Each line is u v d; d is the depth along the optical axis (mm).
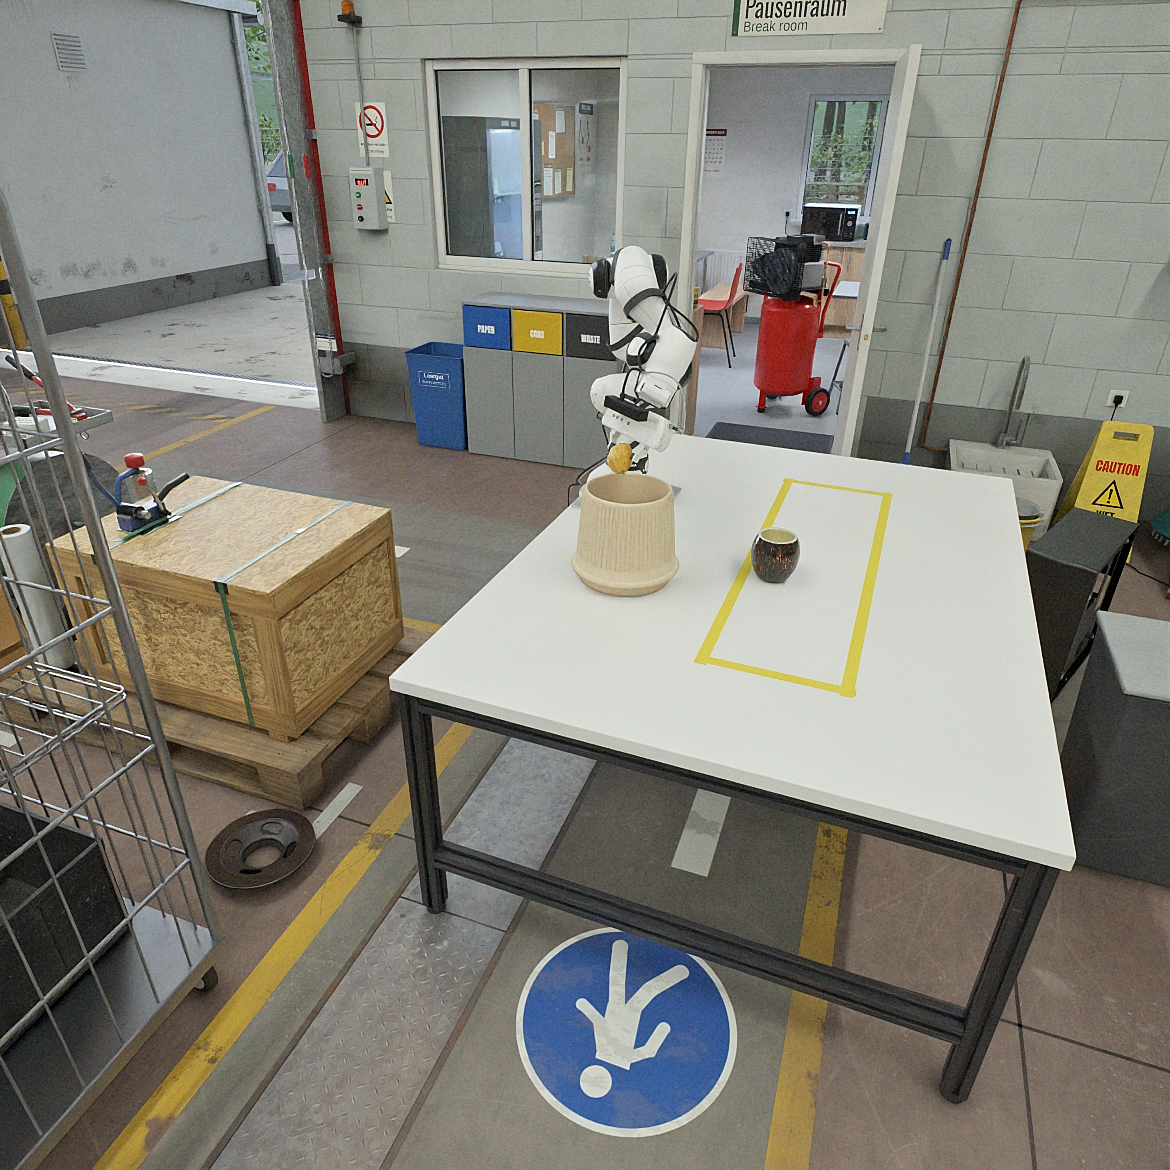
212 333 7991
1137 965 1979
